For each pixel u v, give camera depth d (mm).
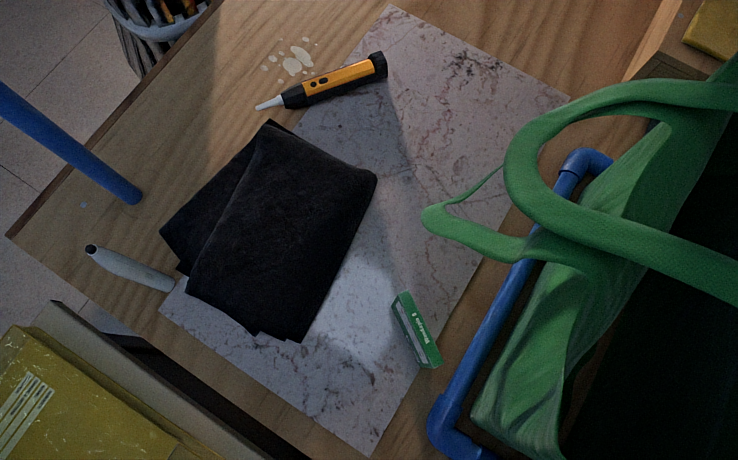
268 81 619
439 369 508
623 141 598
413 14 656
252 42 638
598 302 246
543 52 639
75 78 1490
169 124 598
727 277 212
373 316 524
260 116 602
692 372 364
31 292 1275
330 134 594
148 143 589
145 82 617
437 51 635
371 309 526
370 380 503
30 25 1553
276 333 491
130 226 555
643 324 485
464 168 581
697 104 265
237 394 498
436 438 464
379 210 563
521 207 276
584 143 596
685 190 282
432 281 537
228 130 596
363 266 542
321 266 516
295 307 501
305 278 509
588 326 244
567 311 363
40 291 1276
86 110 1454
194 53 632
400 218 560
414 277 538
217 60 629
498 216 562
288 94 579
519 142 311
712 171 428
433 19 654
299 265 510
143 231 553
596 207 418
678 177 278
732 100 257
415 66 627
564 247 254
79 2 1585
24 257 1305
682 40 524
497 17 656
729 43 522
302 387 500
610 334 522
